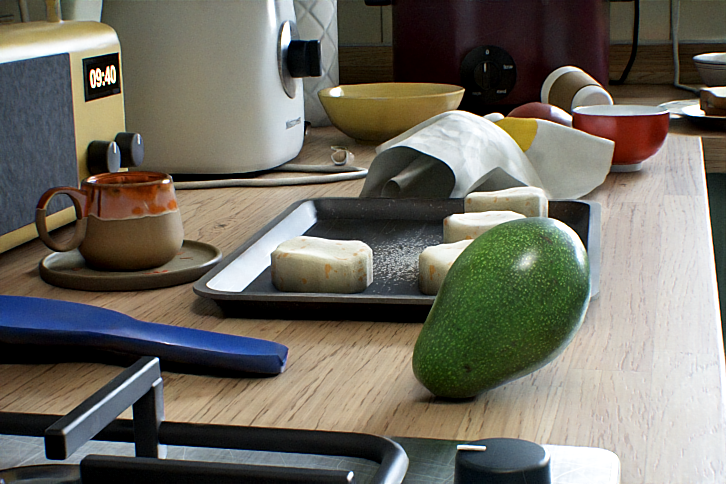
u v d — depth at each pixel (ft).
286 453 1.770
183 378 2.165
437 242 3.114
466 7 5.515
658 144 4.034
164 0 3.994
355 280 2.614
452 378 1.974
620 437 1.855
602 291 2.655
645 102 5.949
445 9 5.554
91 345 2.242
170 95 4.021
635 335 2.346
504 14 5.483
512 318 1.944
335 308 2.487
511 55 5.515
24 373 2.211
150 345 2.178
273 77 4.090
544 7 5.476
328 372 2.178
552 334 1.967
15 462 1.761
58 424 1.485
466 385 1.982
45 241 2.794
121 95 3.470
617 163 4.064
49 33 3.121
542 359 1.991
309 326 2.453
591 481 1.652
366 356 2.260
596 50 5.630
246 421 1.956
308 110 5.320
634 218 3.373
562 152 3.681
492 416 1.952
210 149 4.032
